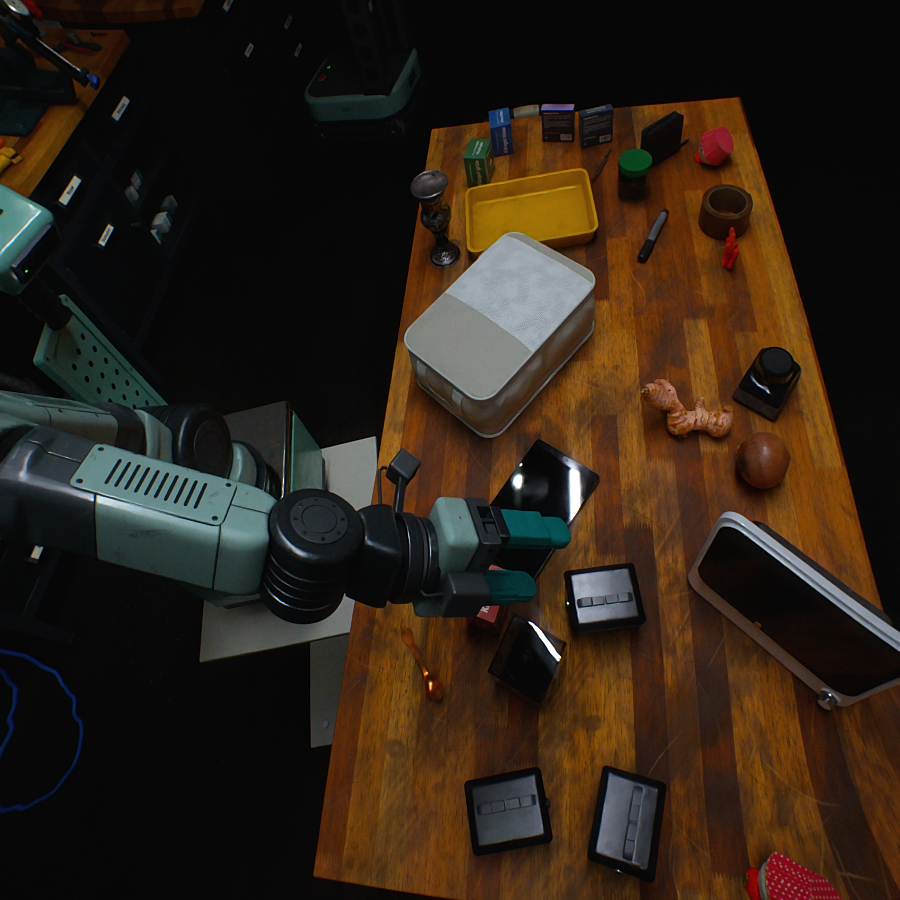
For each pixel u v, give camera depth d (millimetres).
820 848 624
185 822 1540
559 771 708
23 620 1705
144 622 1861
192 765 1611
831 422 854
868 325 1874
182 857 1500
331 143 2990
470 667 788
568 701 744
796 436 855
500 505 883
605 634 775
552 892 646
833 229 2097
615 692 739
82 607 1934
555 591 815
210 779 1584
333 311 2383
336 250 2564
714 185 1139
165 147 2470
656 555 812
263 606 1047
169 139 2396
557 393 973
